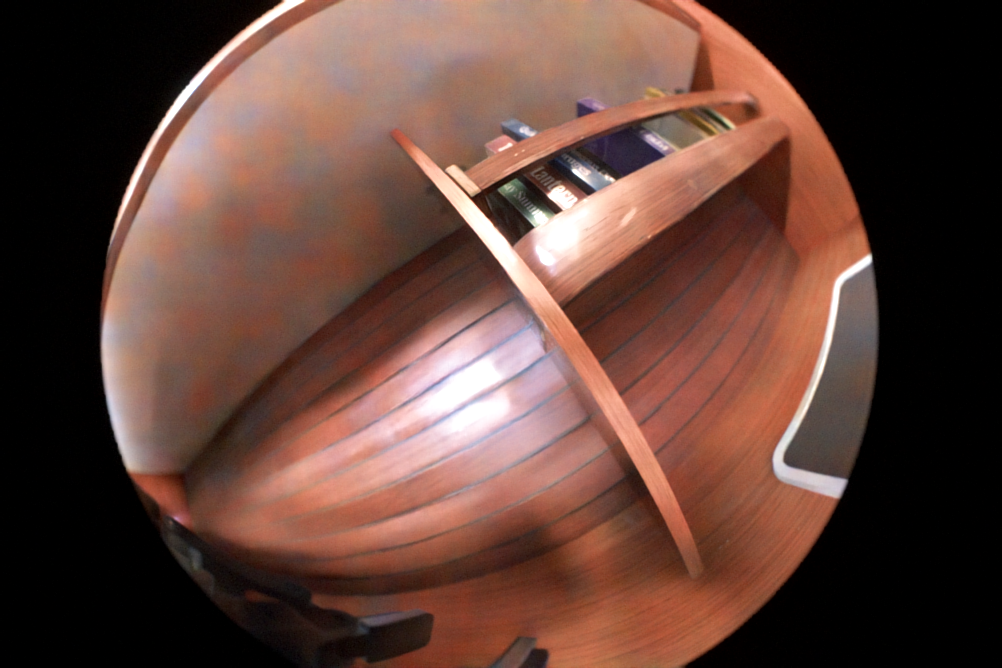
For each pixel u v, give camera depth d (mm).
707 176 119
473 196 162
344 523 289
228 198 141
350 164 234
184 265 133
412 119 224
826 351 76
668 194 126
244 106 69
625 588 104
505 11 102
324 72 103
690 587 57
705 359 282
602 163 201
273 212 210
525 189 215
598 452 277
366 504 303
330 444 354
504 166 171
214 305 221
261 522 283
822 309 108
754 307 272
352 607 168
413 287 441
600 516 242
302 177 203
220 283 210
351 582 230
